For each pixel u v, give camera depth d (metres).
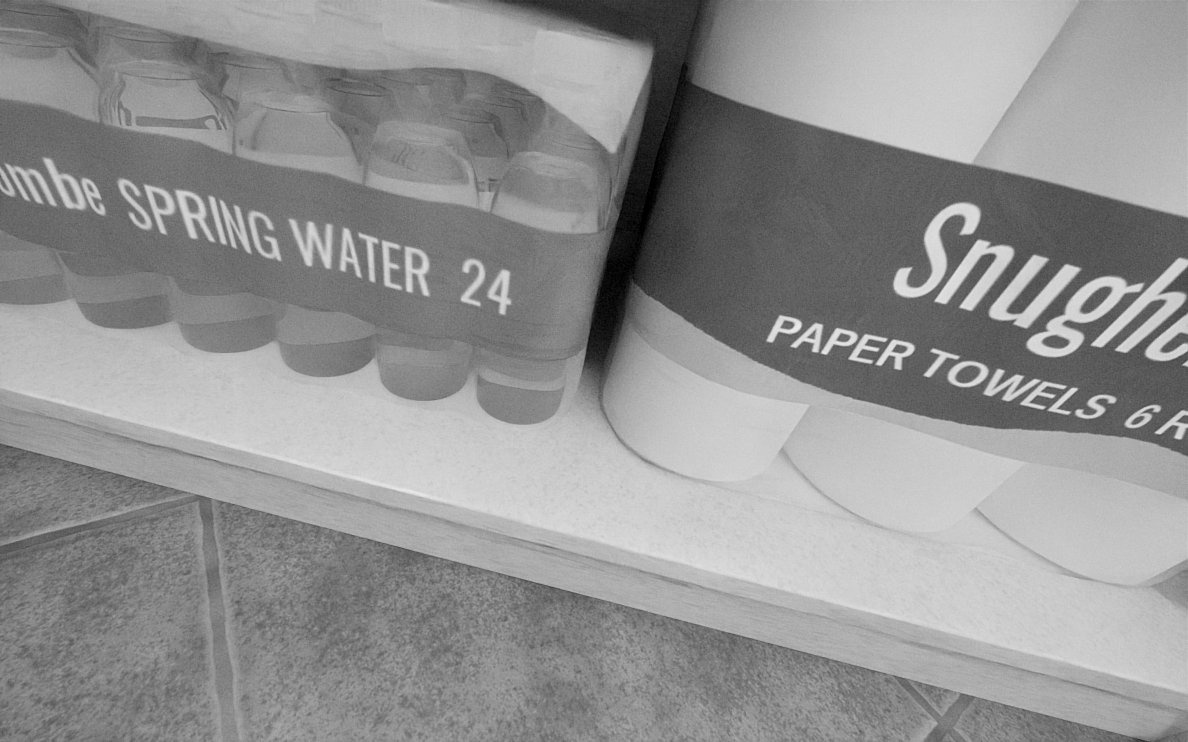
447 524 0.303
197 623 0.272
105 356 0.293
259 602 0.286
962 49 0.160
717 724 0.282
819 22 0.167
